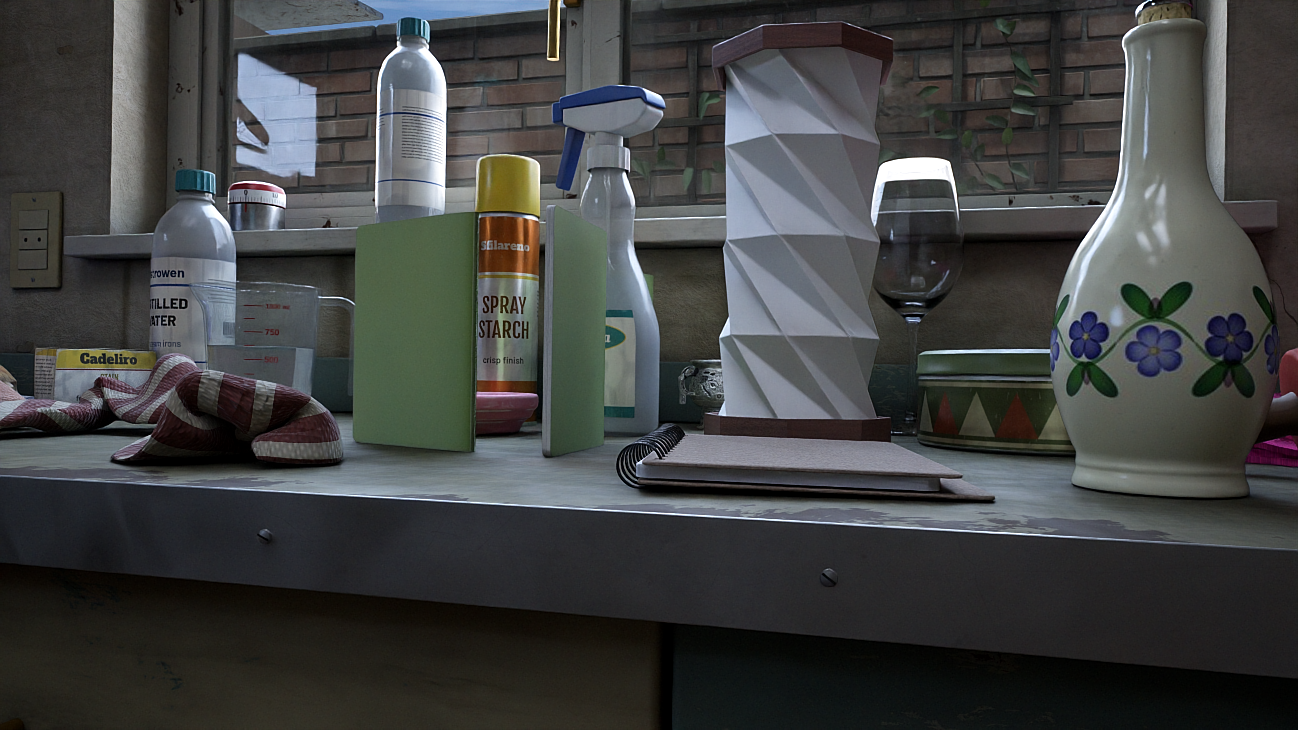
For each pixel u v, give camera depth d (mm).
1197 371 362
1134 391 372
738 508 325
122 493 366
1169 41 391
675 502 338
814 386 596
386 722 363
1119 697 294
